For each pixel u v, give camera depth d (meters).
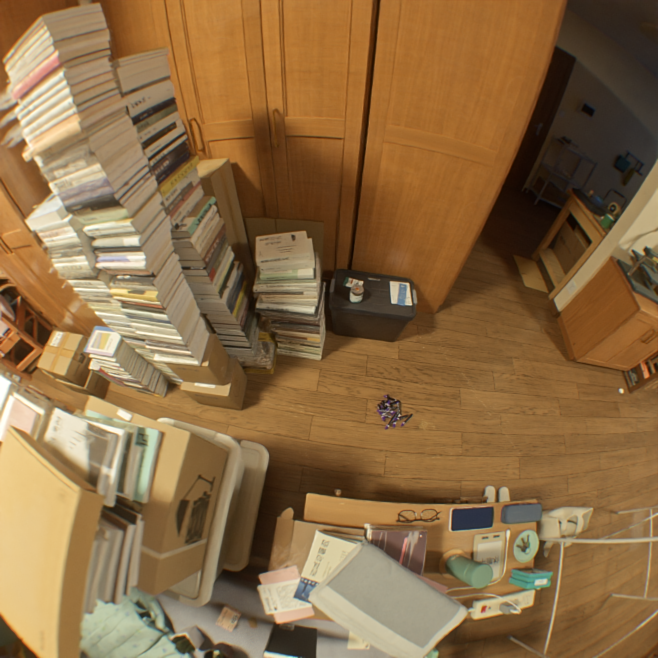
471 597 0.513
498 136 0.687
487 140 0.715
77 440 0.380
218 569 0.638
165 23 0.409
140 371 1.121
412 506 0.678
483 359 1.493
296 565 0.554
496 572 0.540
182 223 0.743
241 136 0.863
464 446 1.233
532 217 2.486
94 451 0.375
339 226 1.218
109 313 0.795
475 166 0.821
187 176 0.689
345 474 1.174
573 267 1.483
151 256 0.604
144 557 0.349
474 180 0.873
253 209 1.194
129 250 0.564
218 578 0.681
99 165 0.359
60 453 0.359
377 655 0.514
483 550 0.584
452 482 1.142
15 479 0.238
